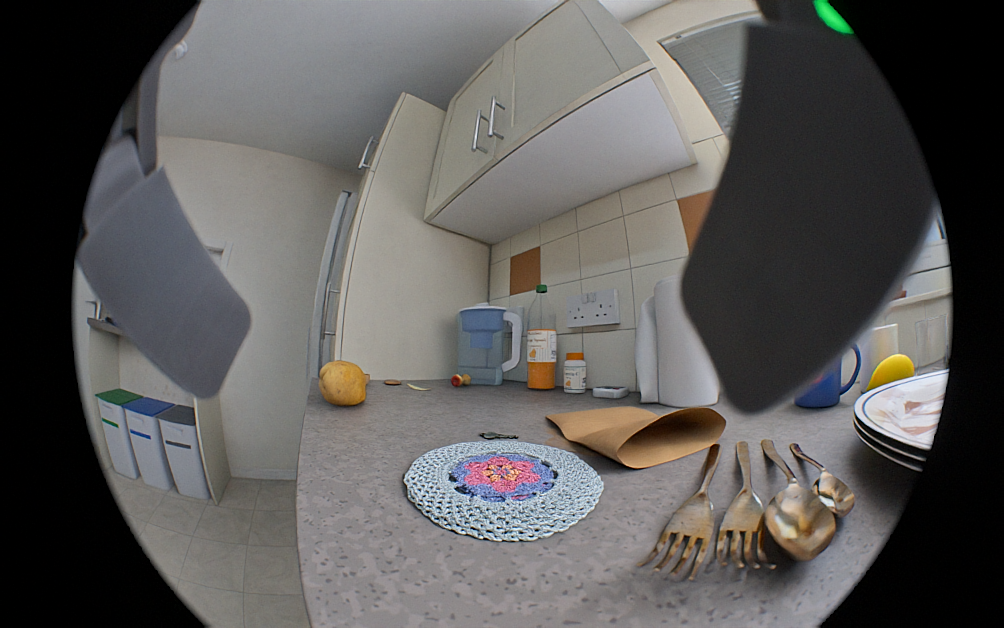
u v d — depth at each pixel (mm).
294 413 1209
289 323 1278
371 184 709
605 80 304
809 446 95
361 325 664
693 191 464
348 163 1525
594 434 212
